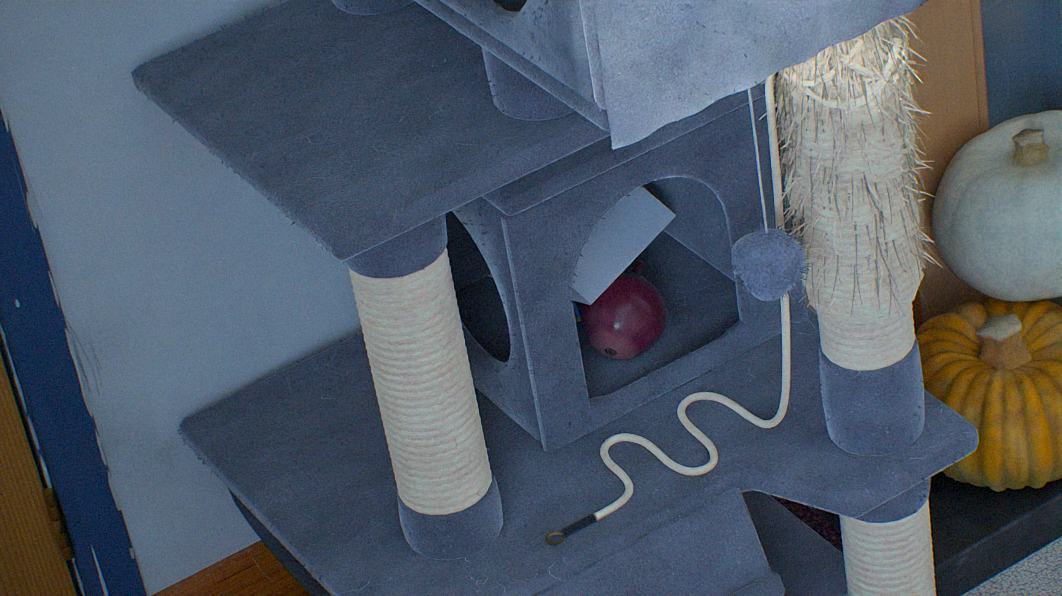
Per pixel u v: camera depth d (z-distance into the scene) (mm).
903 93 2119
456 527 2257
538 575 2249
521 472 2358
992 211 2585
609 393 2427
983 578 2596
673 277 2552
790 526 2650
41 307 2383
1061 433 2554
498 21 2034
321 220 2078
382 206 2080
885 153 2133
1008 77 2809
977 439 2320
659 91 1956
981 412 2562
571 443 2379
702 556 2302
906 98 2119
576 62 1947
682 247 2588
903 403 2277
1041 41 2813
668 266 2567
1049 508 2605
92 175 2374
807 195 2167
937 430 2320
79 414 2451
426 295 2142
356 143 2158
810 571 2595
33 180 2345
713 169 2329
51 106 2324
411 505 2262
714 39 1959
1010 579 2600
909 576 2383
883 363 2253
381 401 2213
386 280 2126
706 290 2528
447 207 2092
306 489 2382
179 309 2481
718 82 1981
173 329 2487
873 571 2381
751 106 2038
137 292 2450
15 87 2298
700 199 2512
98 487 2496
